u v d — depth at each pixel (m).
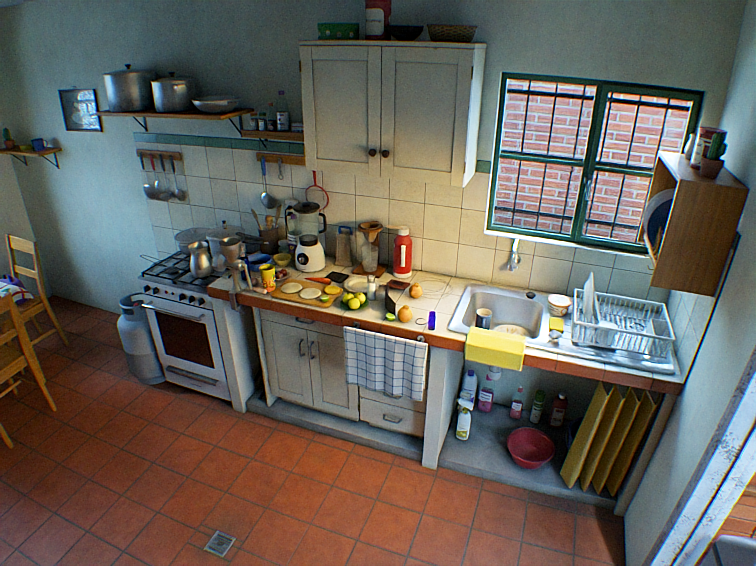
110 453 2.581
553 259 2.418
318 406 2.769
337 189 2.663
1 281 3.096
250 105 2.620
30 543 2.031
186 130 2.841
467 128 1.987
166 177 3.026
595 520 2.265
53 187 3.513
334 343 2.503
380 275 2.637
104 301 3.910
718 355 1.552
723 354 1.510
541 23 1.967
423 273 2.686
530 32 1.999
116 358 3.371
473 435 2.706
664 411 1.938
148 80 2.591
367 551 2.131
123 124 2.990
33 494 2.283
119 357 3.383
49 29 2.857
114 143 3.090
